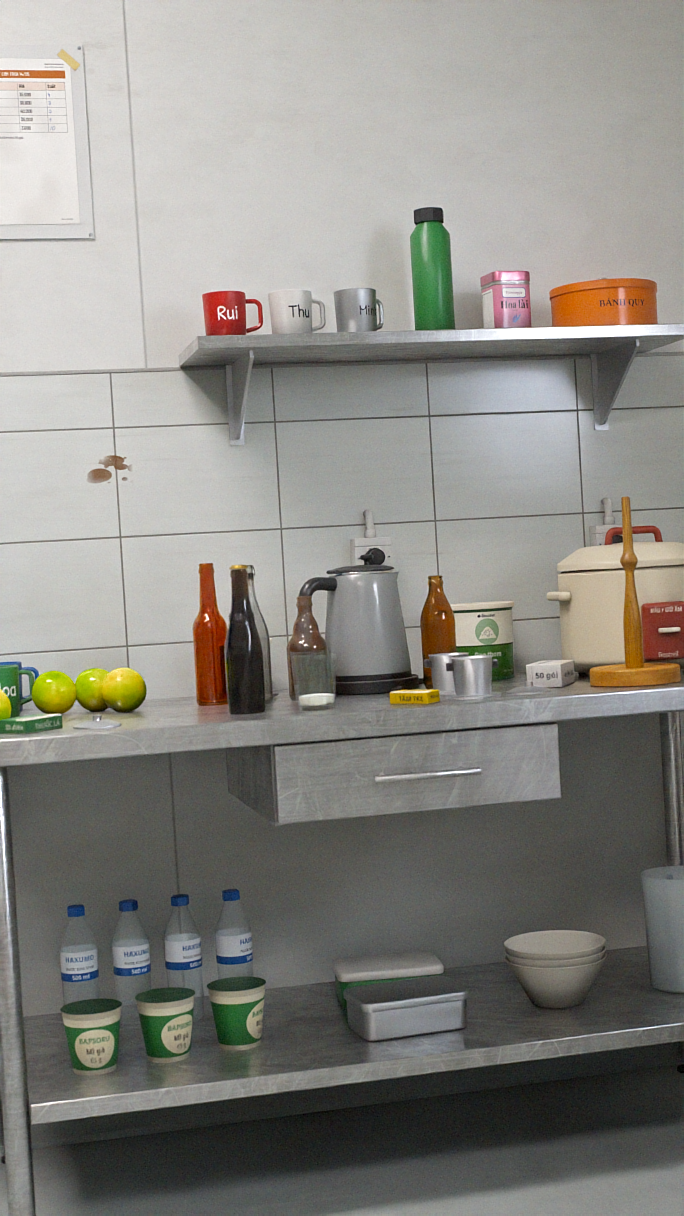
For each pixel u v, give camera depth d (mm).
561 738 3327
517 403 3294
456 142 3262
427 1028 2794
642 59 3345
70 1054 2696
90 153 3105
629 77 3340
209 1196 2813
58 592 3100
